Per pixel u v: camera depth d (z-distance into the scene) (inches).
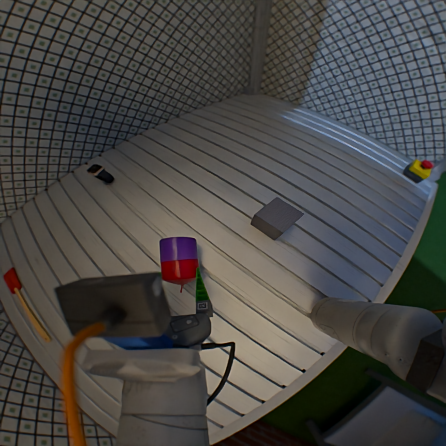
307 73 19.68
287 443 18.48
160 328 3.72
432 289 37.30
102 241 15.18
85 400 8.46
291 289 13.23
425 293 37.01
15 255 14.35
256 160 19.26
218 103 25.69
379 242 14.77
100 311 3.59
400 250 14.33
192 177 18.22
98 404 8.41
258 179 18.02
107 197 17.34
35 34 5.74
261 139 21.00
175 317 7.58
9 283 12.74
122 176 18.60
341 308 9.51
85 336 2.34
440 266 40.20
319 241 15.35
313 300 12.76
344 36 12.09
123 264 14.27
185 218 16.11
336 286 13.18
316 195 17.13
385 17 7.58
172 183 17.92
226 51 17.80
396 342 4.83
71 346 2.00
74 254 14.56
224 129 22.03
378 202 16.78
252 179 18.51
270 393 9.40
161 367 3.60
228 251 14.72
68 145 16.55
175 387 3.91
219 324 12.12
